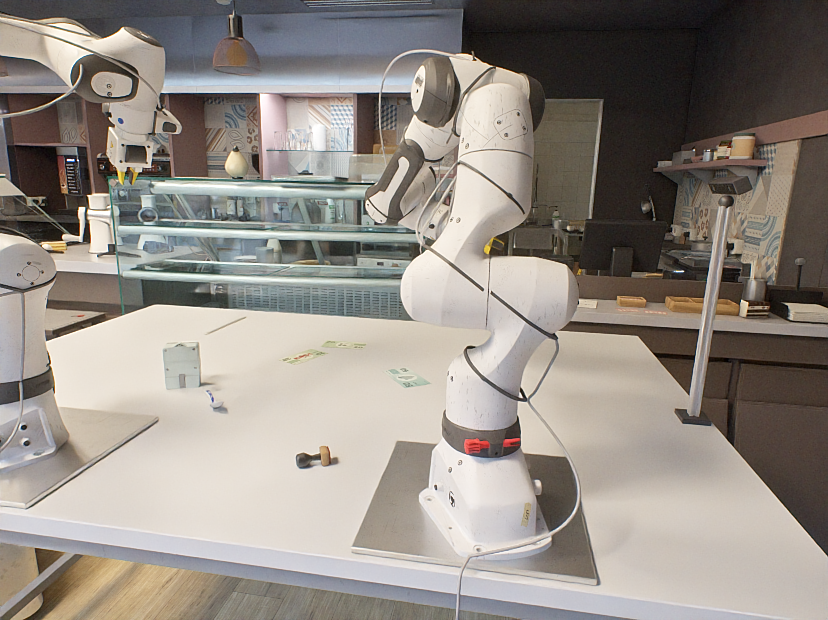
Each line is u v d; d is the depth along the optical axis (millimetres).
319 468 959
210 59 4128
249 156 4852
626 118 4272
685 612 668
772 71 2842
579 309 2122
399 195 1129
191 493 873
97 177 4647
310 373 1430
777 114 2758
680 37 4085
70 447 991
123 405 1201
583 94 4286
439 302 752
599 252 2568
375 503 843
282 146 4670
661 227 2452
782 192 2635
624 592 683
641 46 4142
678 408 1263
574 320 2095
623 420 1190
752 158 2990
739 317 2056
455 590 714
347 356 1577
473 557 723
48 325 2282
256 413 1177
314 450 1023
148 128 1089
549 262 761
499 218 749
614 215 4450
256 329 1835
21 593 1585
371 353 1610
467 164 756
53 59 963
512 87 762
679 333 2061
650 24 3997
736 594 685
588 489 914
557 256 2601
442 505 825
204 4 3802
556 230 6916
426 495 851
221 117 4814
